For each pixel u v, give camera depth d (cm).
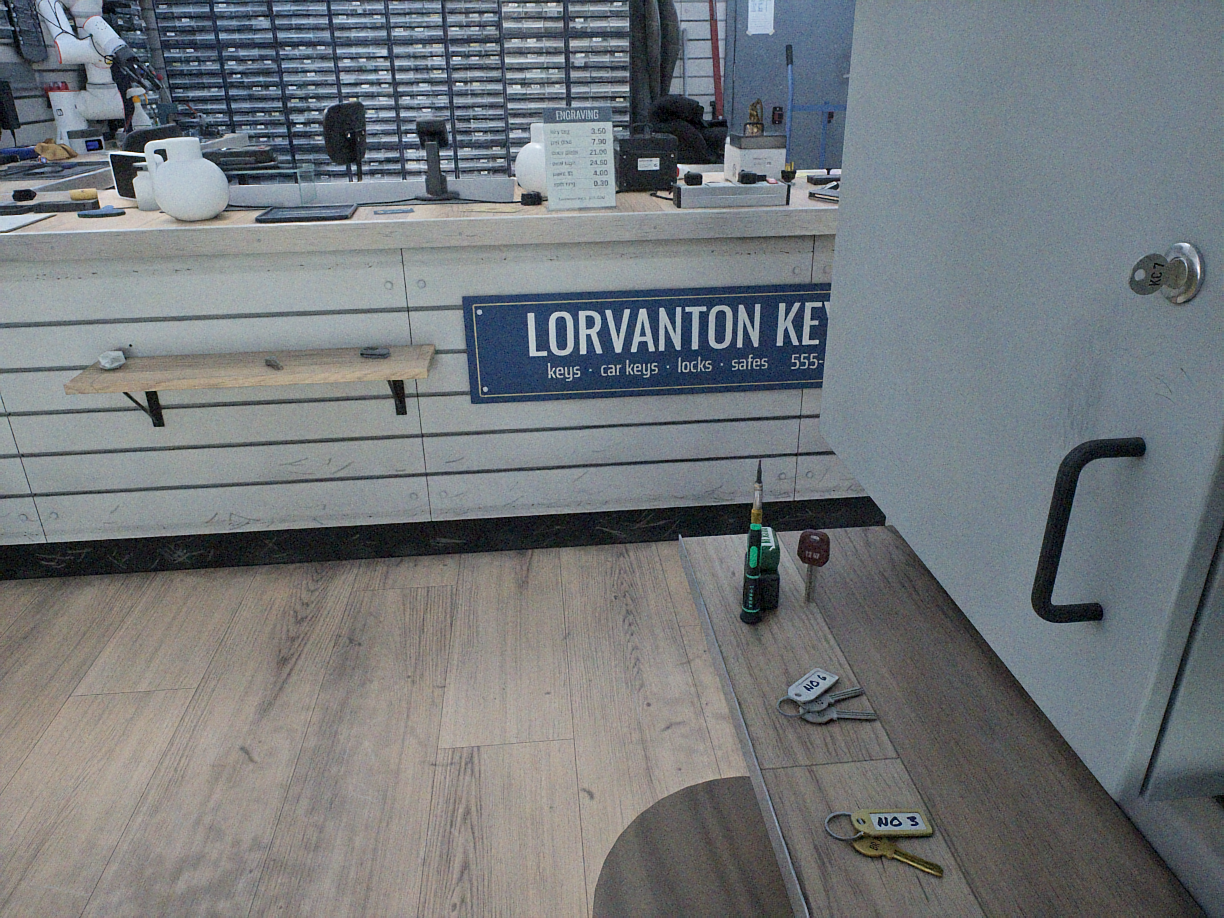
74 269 181.7
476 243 183.9
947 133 56.6
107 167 292.6
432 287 190.2
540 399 202.2
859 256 73.0
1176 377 37.4
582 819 141.0
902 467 66.5
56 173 275.6
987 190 52.1
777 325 200.3
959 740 64.3
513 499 212.8
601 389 202.6
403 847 136.4
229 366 182.8
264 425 199.3
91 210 195.8
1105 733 43.5
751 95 526.2
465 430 204.4
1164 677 40.0
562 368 199.6
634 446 210.1
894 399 67.4
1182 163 36.4
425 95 495.7
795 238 193.3
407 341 194.6
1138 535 40.3
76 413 194.2
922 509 63.4
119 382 174.7
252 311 188.7
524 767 151.7
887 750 63.5
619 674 174.4
